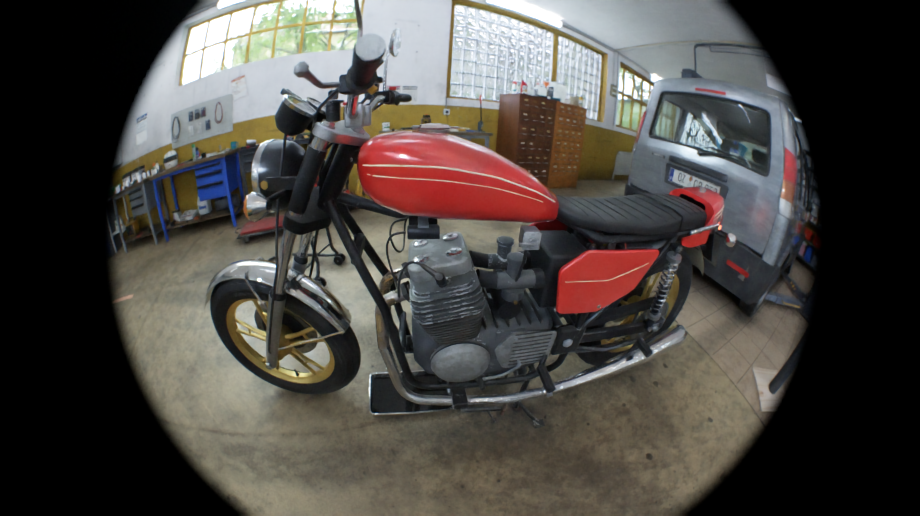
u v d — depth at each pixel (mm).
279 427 705
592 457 696
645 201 785
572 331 767
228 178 2238
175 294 1188
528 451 761
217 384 758
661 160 1808
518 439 813
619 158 5588
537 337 768
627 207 752
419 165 478
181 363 742
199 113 1918
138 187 1355
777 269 877
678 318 1405
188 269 1505
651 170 1949
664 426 738
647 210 719
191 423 488
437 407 940
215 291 618
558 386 806
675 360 1085
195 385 682
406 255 2071
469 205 536
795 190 680
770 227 860
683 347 1161
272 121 2557
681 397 853
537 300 757
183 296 1204
